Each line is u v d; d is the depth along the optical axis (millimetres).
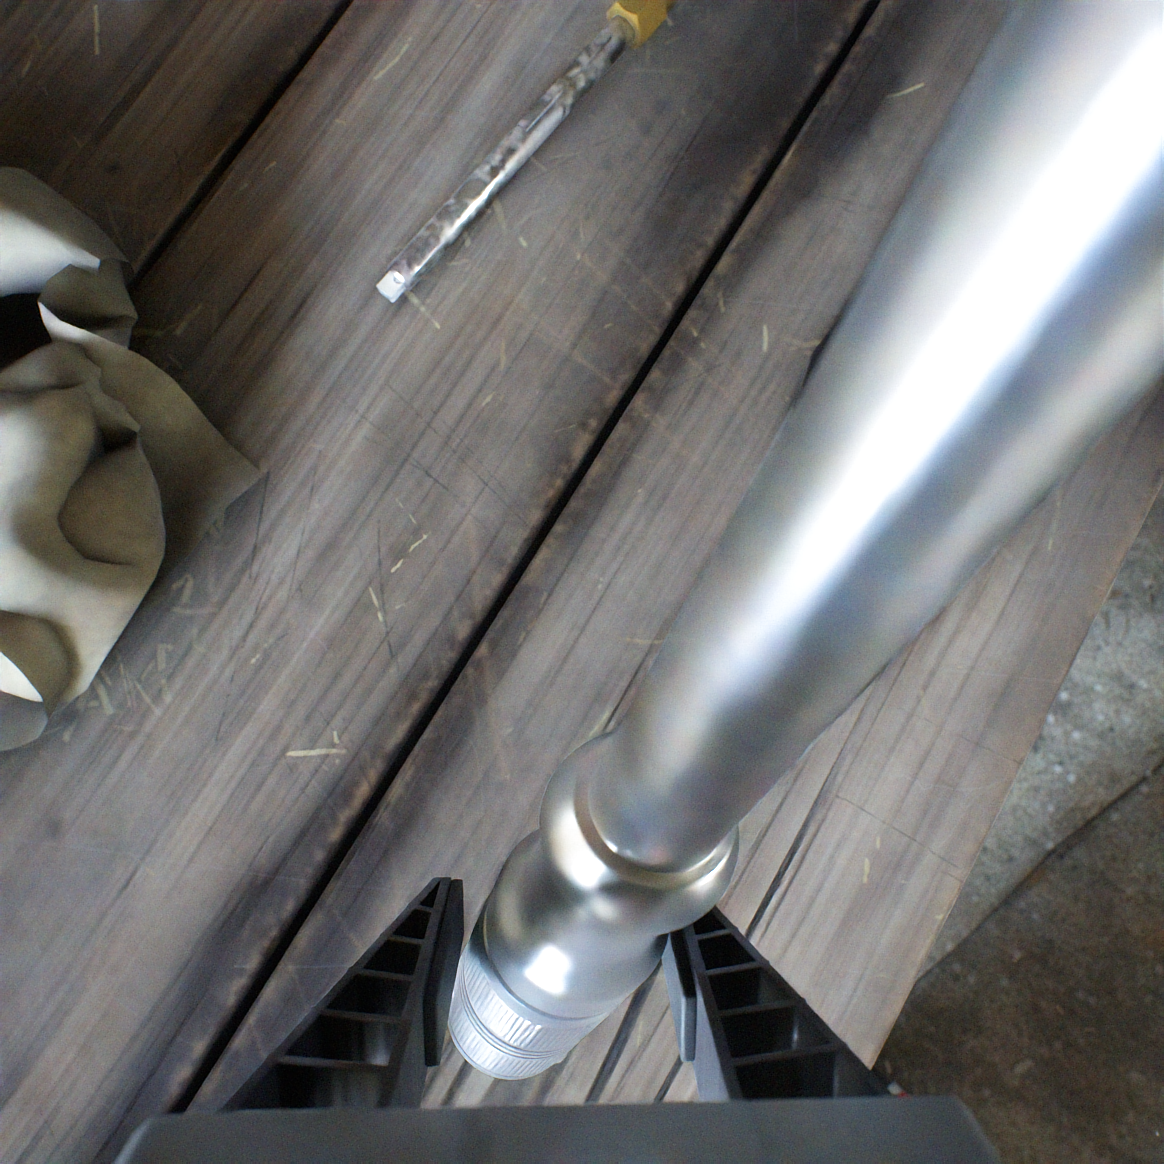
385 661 269
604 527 276
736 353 286
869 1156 66
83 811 261
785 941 252
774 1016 114
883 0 312
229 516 278
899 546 54
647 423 282
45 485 247
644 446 281
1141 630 1132
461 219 287
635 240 295
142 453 262
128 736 265
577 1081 246
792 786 260
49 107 306
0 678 253
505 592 282
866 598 58
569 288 292
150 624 272
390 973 122
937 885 255
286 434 283
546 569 273
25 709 260
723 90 306
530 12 312
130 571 253
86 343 263
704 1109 71
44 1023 250
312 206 298
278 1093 104
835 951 251
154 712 267
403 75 308
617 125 303
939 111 303
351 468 281
